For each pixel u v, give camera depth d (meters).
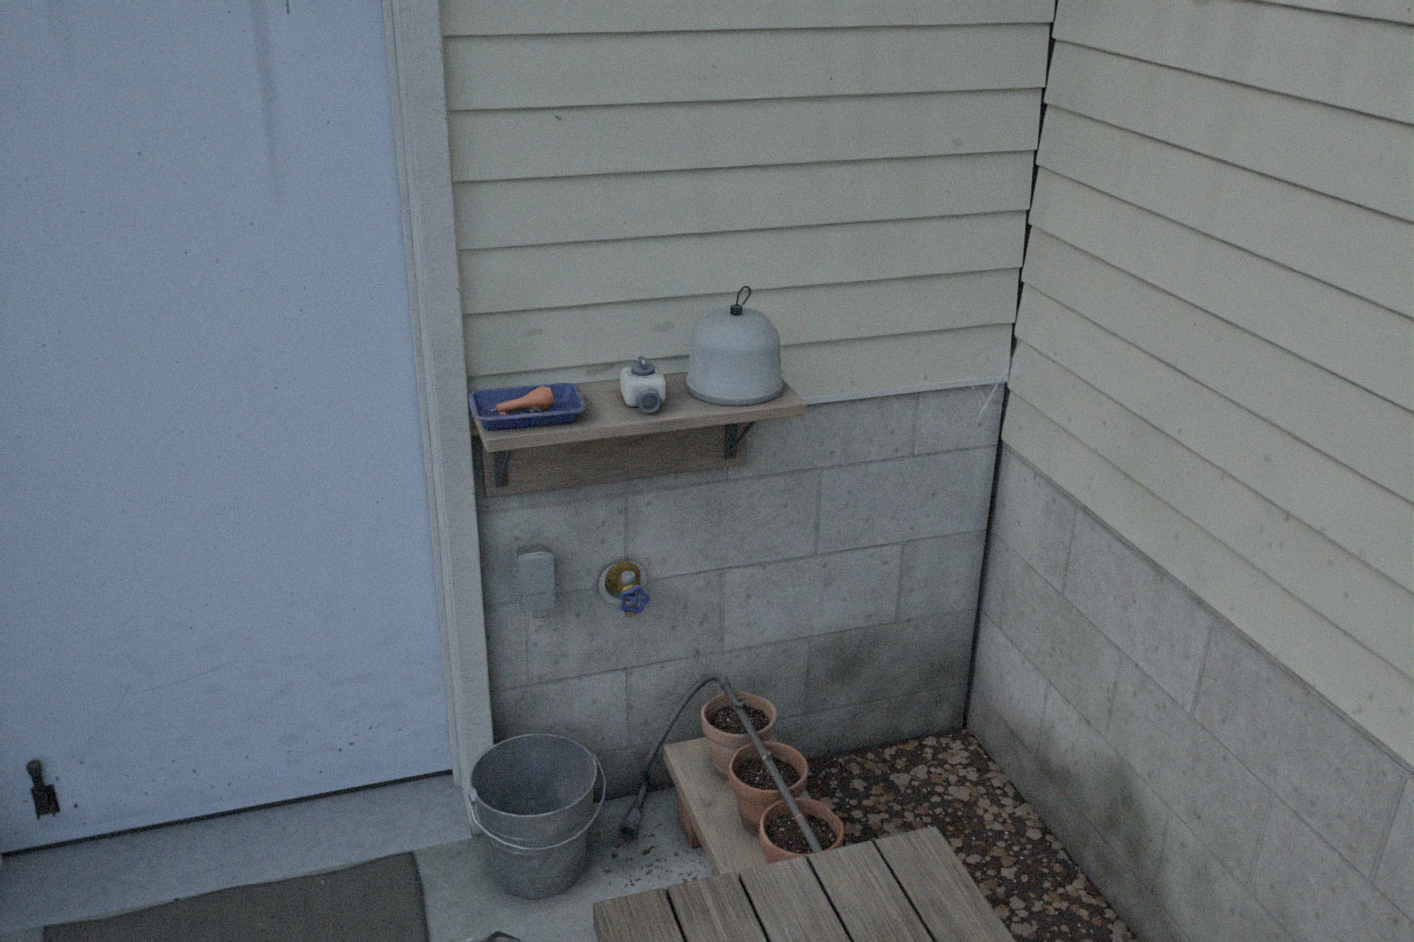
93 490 2.272
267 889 2.464
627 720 2.663
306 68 2.088
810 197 2.288
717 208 2.240
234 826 2.621
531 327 2.229
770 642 2.694
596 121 2.113
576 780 2.549
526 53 2.032
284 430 2.334
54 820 2.525
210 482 2.332
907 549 2.704
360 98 2.133
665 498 2.463
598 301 2.241
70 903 2.425
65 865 2.514
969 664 2.902
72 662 2.397
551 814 2.339
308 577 2.473
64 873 2.494
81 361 2.172
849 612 2.727
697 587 2.575
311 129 2.130
